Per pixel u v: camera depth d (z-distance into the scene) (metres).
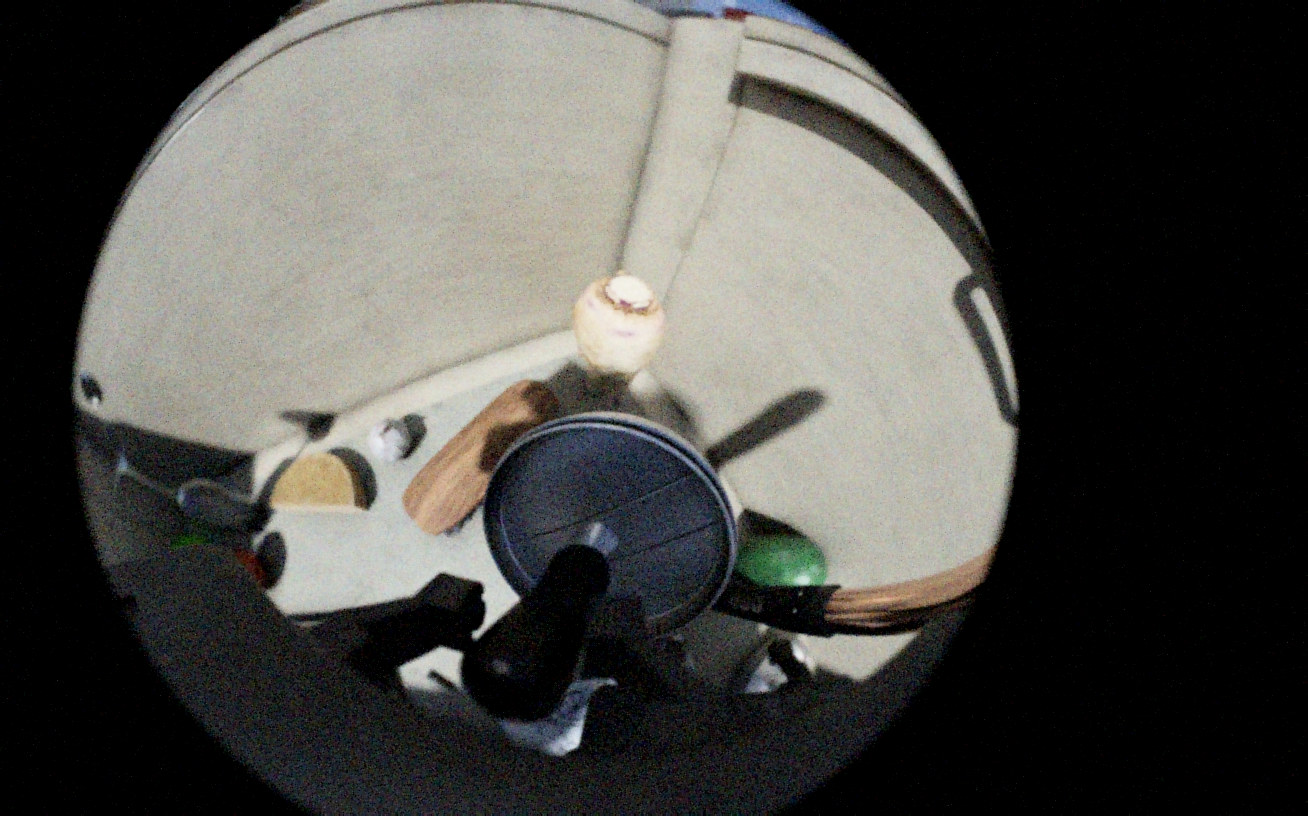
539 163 0.160
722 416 0.242
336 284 0.166
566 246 0.249
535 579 0.128
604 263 0.292
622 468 0.101
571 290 0.310
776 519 0.196
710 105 0.090
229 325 0.118
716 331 0.213
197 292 0.076
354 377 0.256
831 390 0.122
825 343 0.117
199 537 0.115
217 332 0.112
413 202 0.147
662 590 0.095
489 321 0.295
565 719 0.124
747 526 0.228
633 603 0.051
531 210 0.198
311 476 0.209
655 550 0.096
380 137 0.093
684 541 0.090
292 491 0.196
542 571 0.124
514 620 0.052
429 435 0.275
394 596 0.183
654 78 0.099
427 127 0.103
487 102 0.102
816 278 0.106
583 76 0.096
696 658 0.156
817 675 0.099
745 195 0.122
